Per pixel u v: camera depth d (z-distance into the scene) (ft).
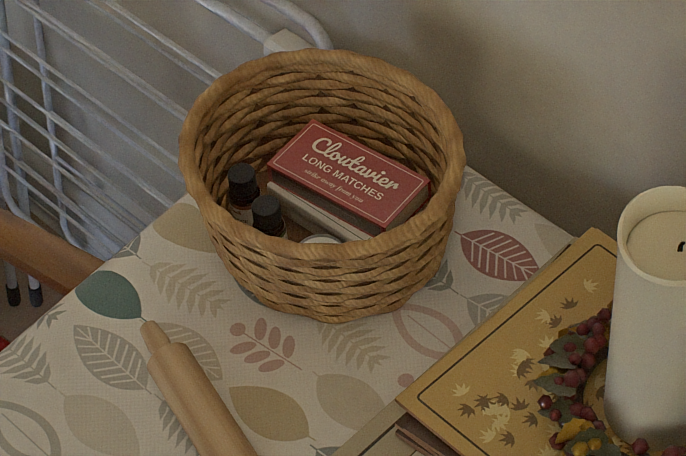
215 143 4.263
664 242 3.330
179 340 4.119
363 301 4.020
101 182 7.168
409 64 4.734
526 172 4.628
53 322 4.179
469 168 4.397
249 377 4.034
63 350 4.117
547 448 3.708
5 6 6.751
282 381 4.019
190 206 4.388
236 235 3.888
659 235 3.342
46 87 6.525
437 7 4.450
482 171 4.799
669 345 3.358
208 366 4.063
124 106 6.462
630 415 3.606
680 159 4.067
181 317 4.162
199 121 4.127
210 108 4.173
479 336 3.920
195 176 4.003
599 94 4.153
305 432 3.921
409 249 3.924
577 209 4.550
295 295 4.038
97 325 4.159
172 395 3.901
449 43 4.515
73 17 6.300
